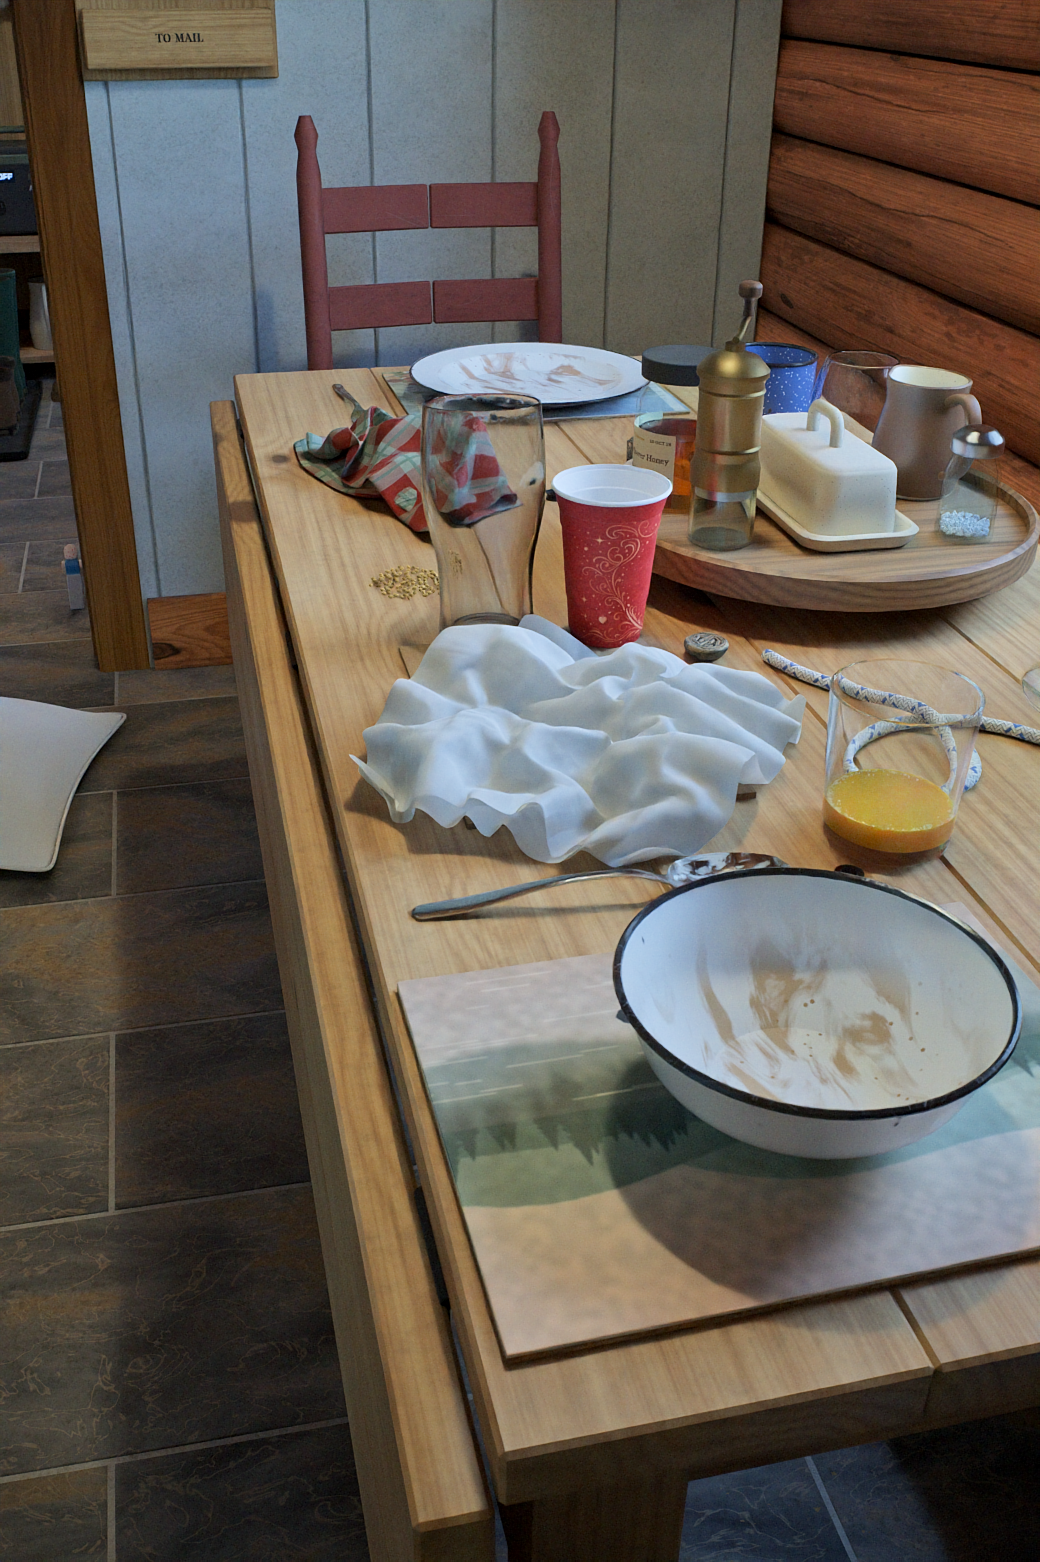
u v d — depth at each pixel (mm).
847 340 2326
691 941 651
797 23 2399
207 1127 1668
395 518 1244
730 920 659
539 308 2125
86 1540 1227
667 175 2503
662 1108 609
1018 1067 633
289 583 1116
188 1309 1443
